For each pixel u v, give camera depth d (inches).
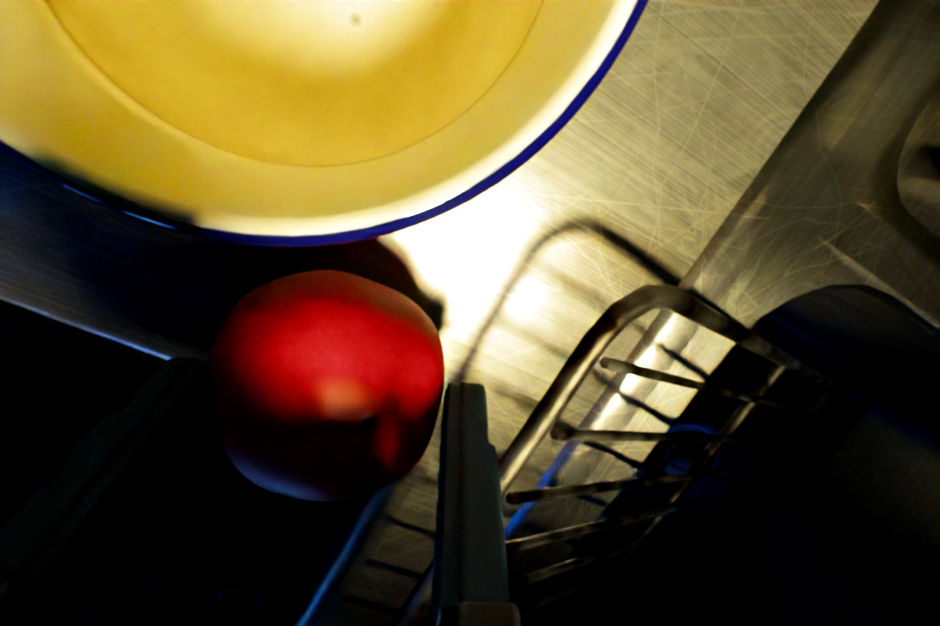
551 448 7.37
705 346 6.95
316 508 15.69
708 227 6.33
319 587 8.03
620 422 7.19
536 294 6.34
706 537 13.19
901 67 5.79
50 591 2.75
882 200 6.47
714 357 7.05
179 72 3.79
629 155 5.81
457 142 2.18
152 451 3.73
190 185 1.97
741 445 17.12
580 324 6.61
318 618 8.09
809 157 6.00
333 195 2.11
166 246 5.42
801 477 17.63
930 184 6.76
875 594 14.57
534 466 7.46
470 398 4.45
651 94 5.58
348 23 4.67
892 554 14.62
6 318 38.86
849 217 6.48
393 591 8.05
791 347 15.76
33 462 44.09
